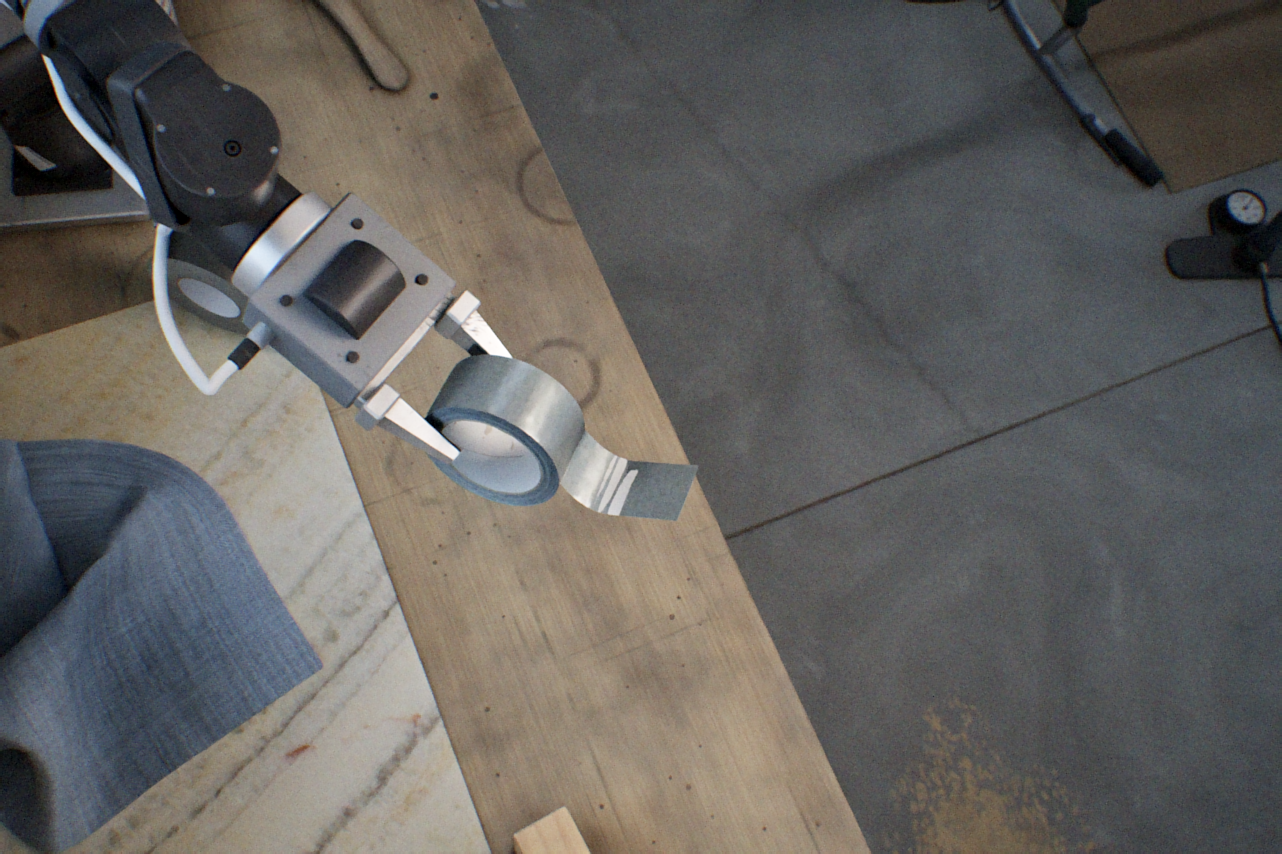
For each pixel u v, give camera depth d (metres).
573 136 2.238
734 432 2.050
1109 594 1.996
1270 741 1.928
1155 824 1.868
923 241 2.212
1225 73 2.398
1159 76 2.383
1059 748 1.899
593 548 1.017
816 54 2.346
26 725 0.865
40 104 1.012
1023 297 2.186
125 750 0.928
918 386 2.106
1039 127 2.323
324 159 1.132
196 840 0.911
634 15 2.347
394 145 1.143
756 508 2.004
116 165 0.696
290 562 0.991
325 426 1.035
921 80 2.342
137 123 0.637
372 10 1.197
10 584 0.944
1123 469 2.079
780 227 2.201
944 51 2.371
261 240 0.685
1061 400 2.117
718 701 0.979
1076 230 2.245
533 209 1.130
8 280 1.065
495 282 1.100
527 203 1.132
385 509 1.016
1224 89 2.383
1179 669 1.959
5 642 0.942
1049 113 2.336
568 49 2.307
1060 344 2.157
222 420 1.031
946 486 2.043
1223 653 1.974
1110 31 2.414
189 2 1.184
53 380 1.032
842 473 2.038
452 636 0.982
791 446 2.049
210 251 0.705
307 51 1.174
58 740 0.880
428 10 1.202
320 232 0.702
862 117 2.301
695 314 2.125
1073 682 1.939
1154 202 2.280
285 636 0.968
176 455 1.017
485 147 1.150
